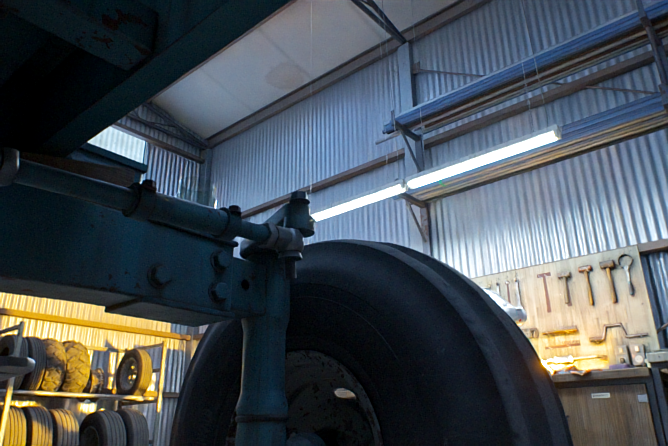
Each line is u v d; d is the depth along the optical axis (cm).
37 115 90.3
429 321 100.1
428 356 96.7
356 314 109.1
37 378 545.2
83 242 84.6
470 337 96.0
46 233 80.7
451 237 552.9
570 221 477.7
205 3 61.2
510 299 480.5
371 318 106.5
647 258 431.0
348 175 660.9
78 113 78.1
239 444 104.7
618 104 478.6
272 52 724.1
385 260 112.5
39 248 79.4
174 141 855.5
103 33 63.0
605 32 453.2
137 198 71.7
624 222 449.5
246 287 111.0
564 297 444.7
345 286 113.3
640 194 447.5
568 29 529.0
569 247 473.2
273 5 58.5
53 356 560.2
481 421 89.5
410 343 99.5
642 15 422.1
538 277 469.4
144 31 66.0
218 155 875.8
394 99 656.0
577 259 452.1
